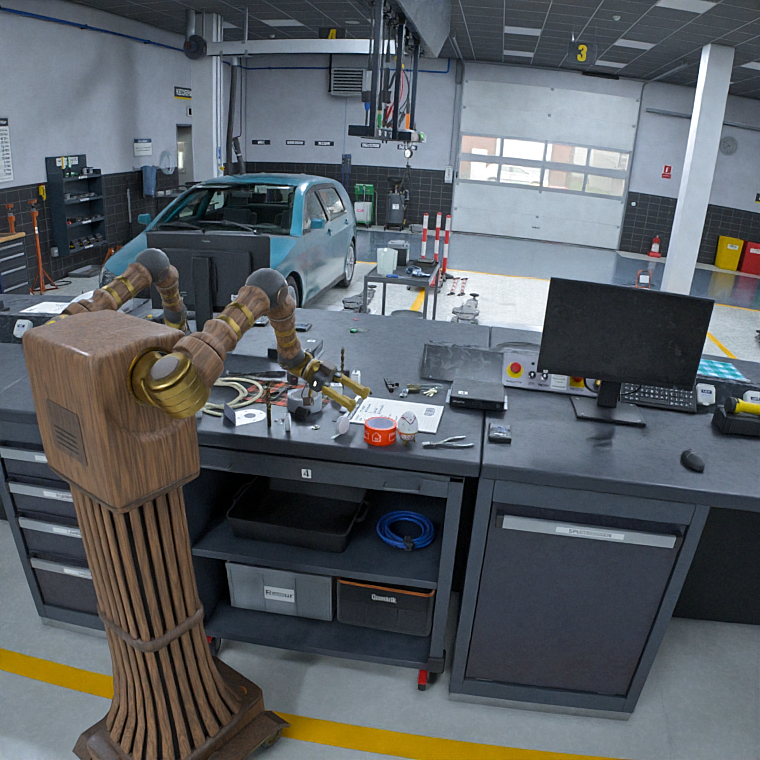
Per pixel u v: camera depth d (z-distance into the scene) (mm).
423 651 2215
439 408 2041
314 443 1770
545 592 1938
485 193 13447
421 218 13965
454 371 2292
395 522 2285
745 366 2805
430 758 1995
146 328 1228
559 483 1722
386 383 2177
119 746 1672
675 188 12846
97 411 1122
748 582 2557
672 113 11899
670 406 2184
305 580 2228
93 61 7622
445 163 13305
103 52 7784
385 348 2578
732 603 2620
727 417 2012
